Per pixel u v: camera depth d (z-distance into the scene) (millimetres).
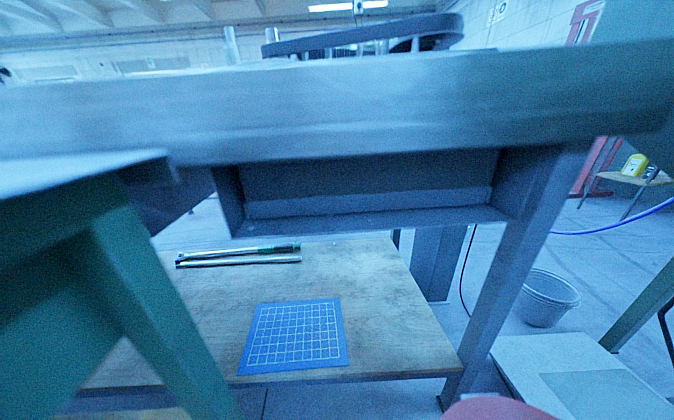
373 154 271
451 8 4059
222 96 212
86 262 168
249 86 208
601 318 865
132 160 158
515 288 387
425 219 367
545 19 2422
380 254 942
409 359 540
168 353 225
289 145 235
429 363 528
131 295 185
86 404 705
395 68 204
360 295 738
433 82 210
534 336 708
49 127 222
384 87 211
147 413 349
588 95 218
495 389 673
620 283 1019
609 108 224
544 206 310
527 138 236
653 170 1311
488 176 367
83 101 211
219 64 4975
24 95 208
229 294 781
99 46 4745
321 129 229
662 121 231
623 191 1879
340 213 411
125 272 177
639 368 700
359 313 673
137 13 4549
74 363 169
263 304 726
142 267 193
